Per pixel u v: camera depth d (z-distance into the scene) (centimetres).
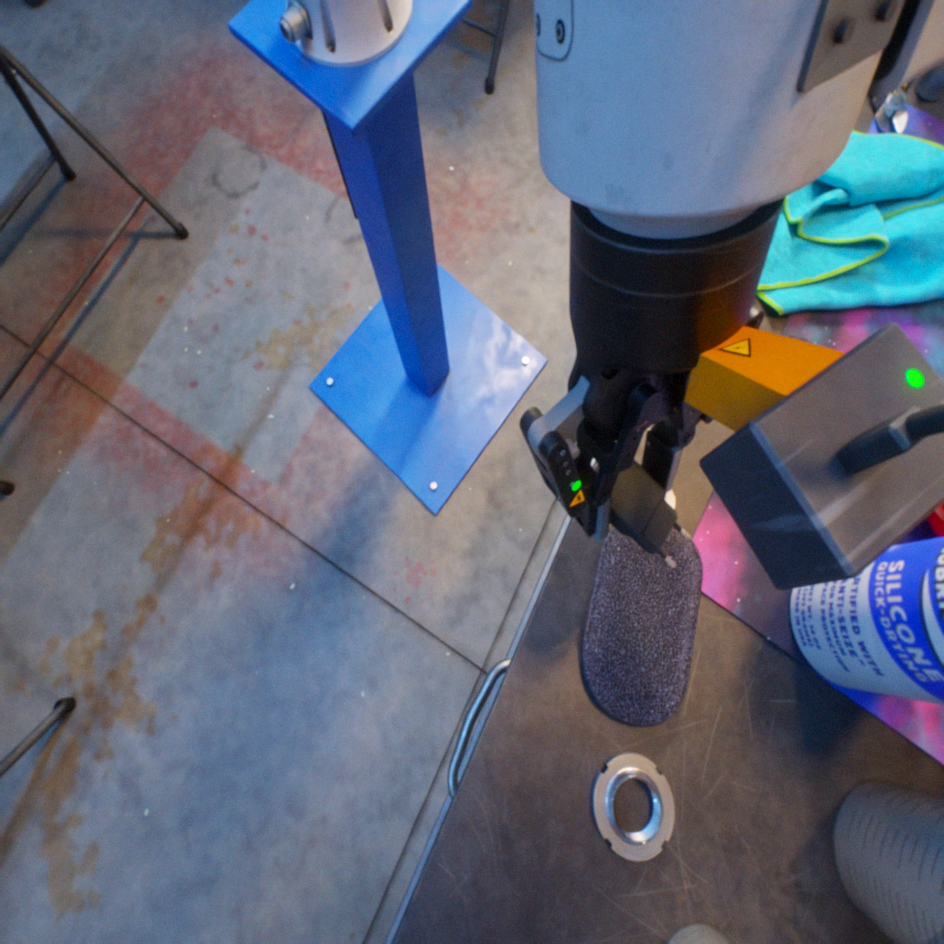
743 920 31.3
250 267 150.0
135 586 128.0
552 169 14.8
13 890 112.4
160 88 168.3
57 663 124.1
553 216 150.7
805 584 14.2
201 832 113.9
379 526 129.6
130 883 112.0
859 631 28.7
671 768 33.4
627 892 31.8
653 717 33.0
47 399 141.7
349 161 71.6
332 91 53.3
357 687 120.3
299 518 130.9
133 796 116.2
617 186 13.0
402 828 112.8
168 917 110.1
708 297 15.6
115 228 140.0
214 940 108.8
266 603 125.9
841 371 14.2
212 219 154.7
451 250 149.0
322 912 109.4
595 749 33.9
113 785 116.9
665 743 33.8
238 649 123.4
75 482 135.4
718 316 16.2
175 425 138.4
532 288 145.0
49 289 150.5
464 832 32.9
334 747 117.3
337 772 116.0
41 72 171.8
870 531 12.9
